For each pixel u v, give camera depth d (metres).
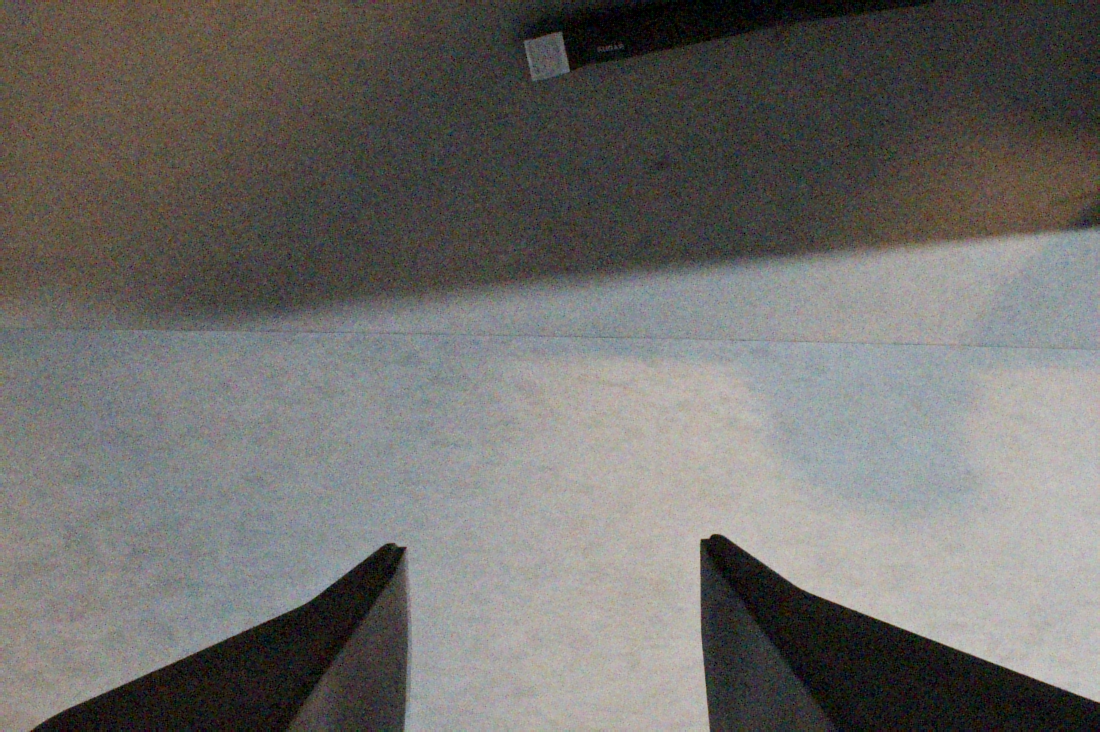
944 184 0.382
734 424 0.538
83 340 0.501
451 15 0.315
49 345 0.497
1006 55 0.346
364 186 0.354
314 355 0.519
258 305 0.383
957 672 0.110
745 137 0.359
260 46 0.313
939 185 0.382
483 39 0.322
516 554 0.485
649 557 0.494
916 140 0.367
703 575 0.163
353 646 0.129
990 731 0.096
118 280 0.367
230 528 0.468
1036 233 0.404
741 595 0.139
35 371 0.488
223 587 0.454
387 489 0.490
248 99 0.325
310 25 0.311
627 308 0.406
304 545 0.470
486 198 0.364
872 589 0.504
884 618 0.498
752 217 0.383
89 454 0.473
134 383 0.495
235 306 0.382
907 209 0.389
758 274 0.402
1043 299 0.430
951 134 0.367
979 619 0.505
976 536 0.528
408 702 0.160
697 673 0.470
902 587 0.507
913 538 0.522
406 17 0.314
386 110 0.335
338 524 0.477
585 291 0.398
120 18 0.300
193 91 0.321
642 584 0.487
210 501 0.472
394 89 0.330
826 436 0.544
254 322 0.388
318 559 0.468
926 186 0.382
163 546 0.458
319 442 0.496
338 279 0.380
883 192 0.382
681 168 0.365
